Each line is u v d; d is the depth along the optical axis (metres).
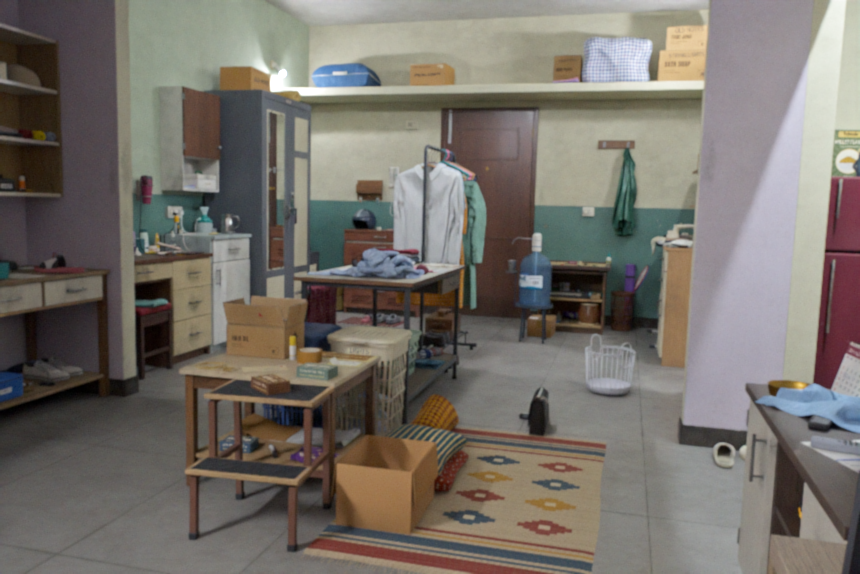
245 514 2.628
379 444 2.840
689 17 6.702
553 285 6.989
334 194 7.788
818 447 1.557
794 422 1.760
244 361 2.973
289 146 6.192
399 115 7.513
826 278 3.420
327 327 3.547
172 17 5.414
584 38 6.961
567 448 3.432
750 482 2.083
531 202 7.249
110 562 2.257
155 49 5.243
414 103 7.459
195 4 5.686
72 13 3.978
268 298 3.243
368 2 6.710
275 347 3.025
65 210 4.120
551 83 7.083
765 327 3.396
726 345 3.449
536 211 7.247
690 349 3.493
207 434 3.515
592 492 2.906
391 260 3.782
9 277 3.537
